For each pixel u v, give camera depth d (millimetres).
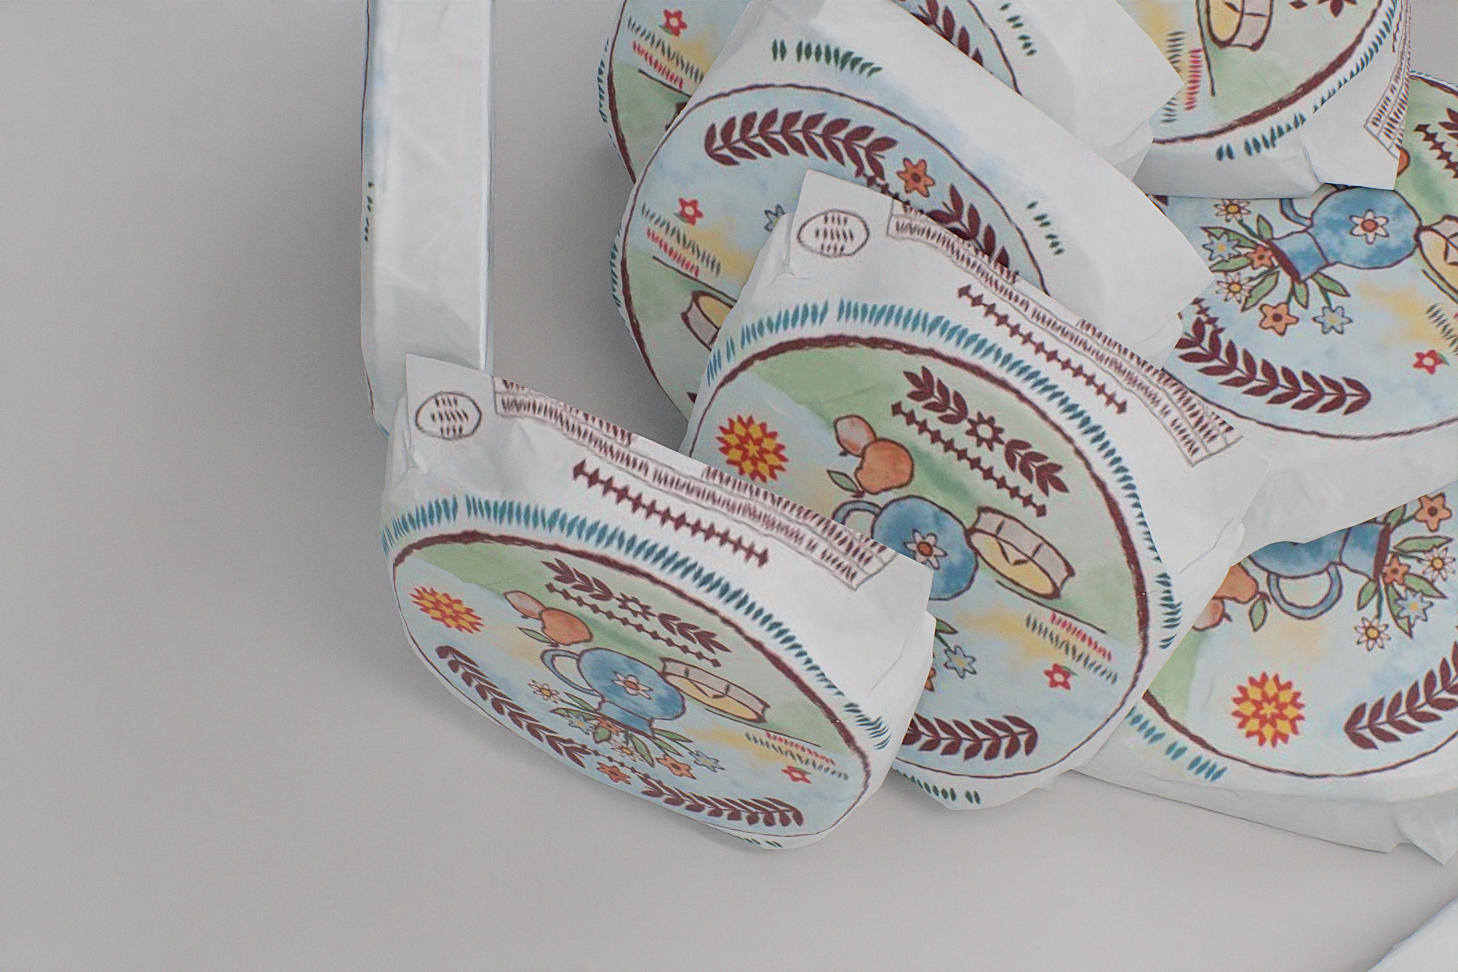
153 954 647
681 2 626
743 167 604
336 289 688
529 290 687
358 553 671
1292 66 619
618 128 657
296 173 696
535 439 555
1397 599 636
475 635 603
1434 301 616
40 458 678
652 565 543
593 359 682
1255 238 632
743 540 546
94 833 654
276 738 659
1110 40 591
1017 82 588
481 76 567
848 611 551
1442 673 631
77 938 648
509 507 553
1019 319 571
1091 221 575
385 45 569
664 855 651
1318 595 636
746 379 597
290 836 653
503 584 574
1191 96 621
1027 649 595
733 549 545
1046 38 582
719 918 647
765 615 544
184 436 679
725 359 600
